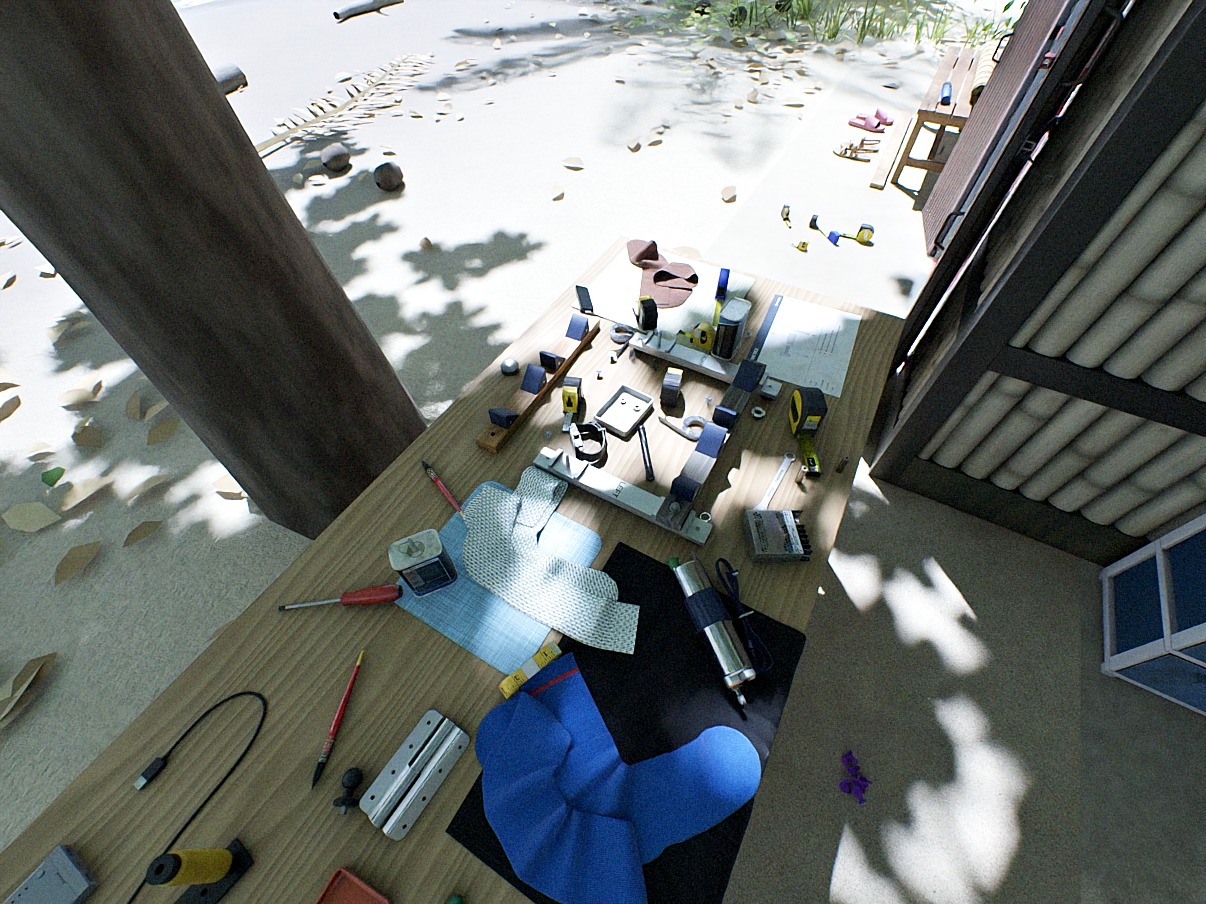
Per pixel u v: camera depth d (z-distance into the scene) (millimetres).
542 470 941
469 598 812
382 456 1681
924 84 4364
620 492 890
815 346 1167
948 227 2640
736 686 695
